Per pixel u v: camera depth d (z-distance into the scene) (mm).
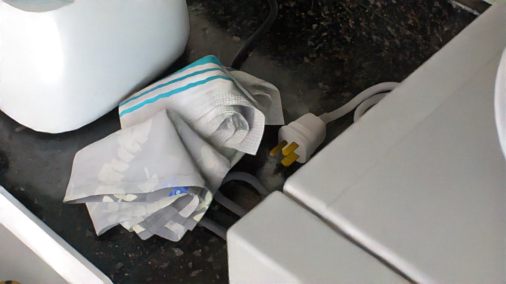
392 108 494
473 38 529
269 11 1013
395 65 958
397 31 938
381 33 956
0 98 888
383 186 461
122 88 899
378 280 428
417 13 906
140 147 846
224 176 841
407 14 916
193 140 850
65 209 843
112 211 826
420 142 479
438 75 510
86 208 844
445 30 893
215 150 846
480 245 438
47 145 892
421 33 917
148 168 839
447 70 512
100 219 824
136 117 878
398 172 467
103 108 894
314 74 950
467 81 507
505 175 465
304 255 438
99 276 772
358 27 975
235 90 860
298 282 429
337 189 460
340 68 956
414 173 466
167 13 903
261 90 896
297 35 988
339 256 437
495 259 433
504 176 464
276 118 891
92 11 847
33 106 865
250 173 868
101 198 834
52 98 857
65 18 834
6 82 864
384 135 482
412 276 431
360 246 446
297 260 436
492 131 484
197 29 995
